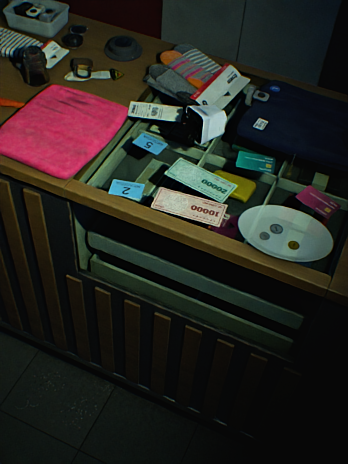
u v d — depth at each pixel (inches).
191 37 110.27
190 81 57.21
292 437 63.45
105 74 59.14
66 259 58.20
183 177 50.56
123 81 58.95
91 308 63.31
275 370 55.80
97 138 52.03
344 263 45.24
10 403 74.72
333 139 53.31
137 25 113.66
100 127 53.06
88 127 53.05
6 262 64.39
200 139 52.30
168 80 57.59
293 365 53.81
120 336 65.03
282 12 99.04
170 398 70.92
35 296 67.27
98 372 77.93
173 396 70.18
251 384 59.11
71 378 77.23
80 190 49.09
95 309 63.07
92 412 74.39
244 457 71.53
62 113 54.13
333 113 55.66
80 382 76.92
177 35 111.31
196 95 55.39
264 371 56.82
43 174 50.12
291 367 54.21
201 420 74.29
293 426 62.24
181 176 50.63
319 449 62.72
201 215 47.81
